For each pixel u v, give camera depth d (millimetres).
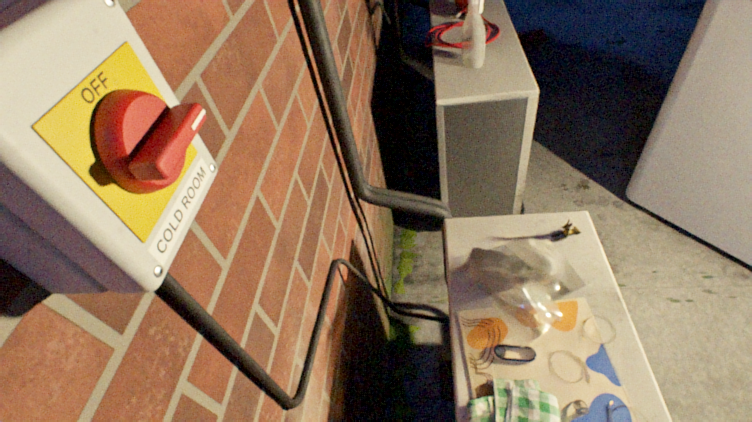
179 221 227
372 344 1118
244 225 435
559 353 633
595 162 1860
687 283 1392
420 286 1546
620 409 568
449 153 1334
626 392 581
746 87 1121
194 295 341
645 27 2637
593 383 596
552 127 2080
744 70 1105
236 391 398
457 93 1193
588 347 632
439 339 1389
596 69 2386
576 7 2992
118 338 260
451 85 1228
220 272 382
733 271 1397
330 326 729
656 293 1385
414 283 1558
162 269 209
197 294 345
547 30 2813
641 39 2542
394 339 1410
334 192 814
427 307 1480
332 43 874
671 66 2292
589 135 1994
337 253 808
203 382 346
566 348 636
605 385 592
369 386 1042
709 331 1273
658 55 2389
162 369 298
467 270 766
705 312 1315
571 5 3028
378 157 1448
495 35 1410
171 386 306
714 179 1323
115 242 183
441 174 1403
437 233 1713
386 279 1450
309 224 648
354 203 997
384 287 1391
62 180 158
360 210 1066
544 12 3016
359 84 1163
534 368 623
